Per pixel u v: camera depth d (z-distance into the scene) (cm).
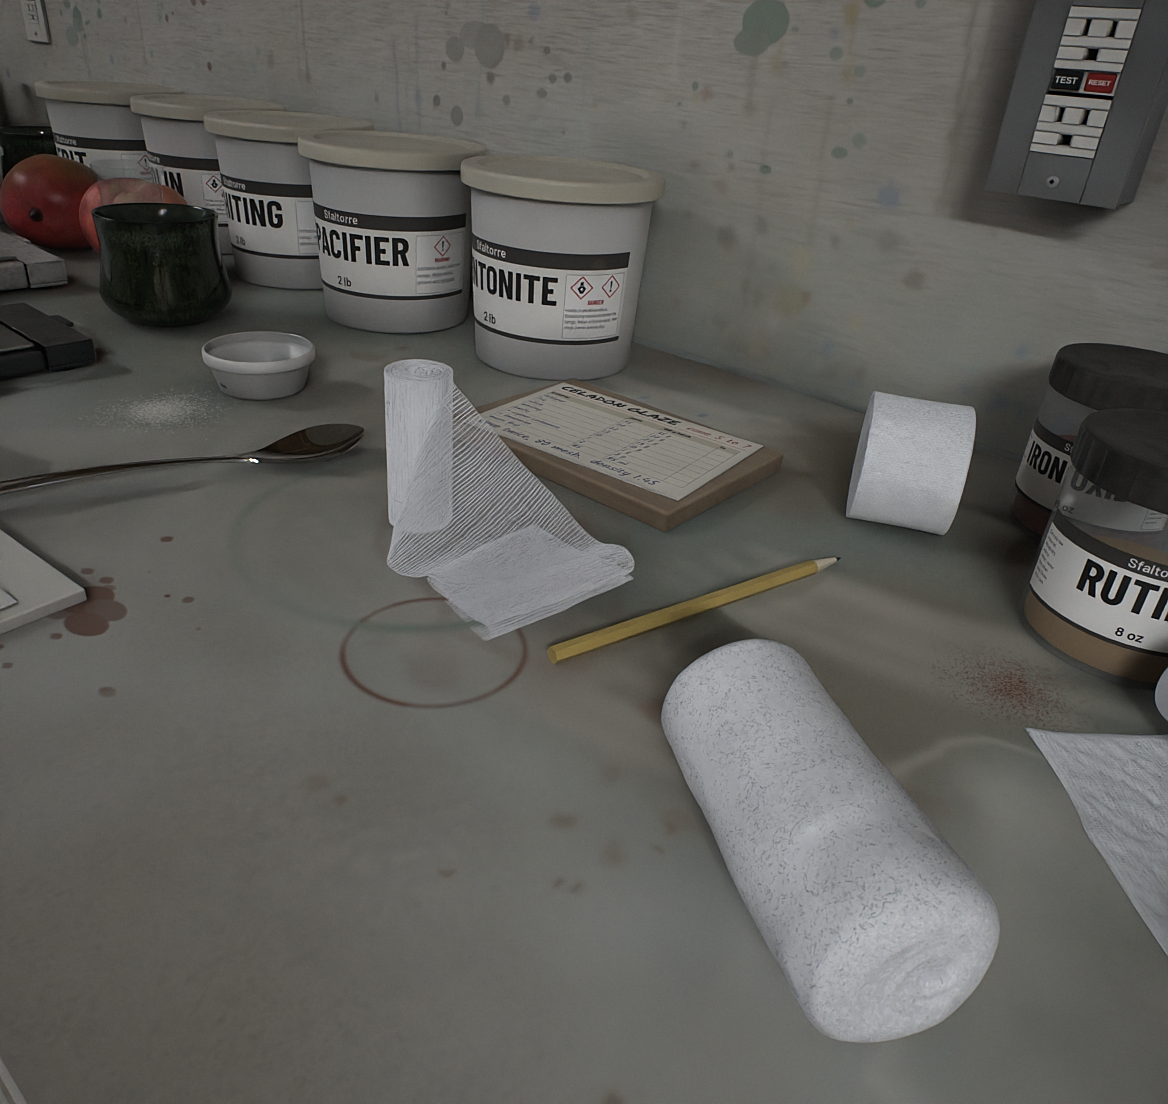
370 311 71.4
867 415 48.8
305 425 54.8
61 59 128.6
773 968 24.4
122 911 24.5
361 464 50.5
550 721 32.6
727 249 68.6
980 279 57.4
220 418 54.7
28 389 56.4
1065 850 29.0
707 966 24.3
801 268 65.1
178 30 107.2
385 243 68.6
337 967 23.5
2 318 61.9
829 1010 20.6
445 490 43.8
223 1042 21.6
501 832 27.9
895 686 36.0
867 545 46.6
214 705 32.0
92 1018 21.8
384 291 70.5
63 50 127.4
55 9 125.1
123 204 69.8
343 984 23.1
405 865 26.5
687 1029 22.7
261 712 31.9
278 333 61.5
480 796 29.1
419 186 67.1
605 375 66.7
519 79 76.4
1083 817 30.3
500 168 62.8
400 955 23.9
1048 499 47.2
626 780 30.3
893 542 47.1
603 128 72.4
